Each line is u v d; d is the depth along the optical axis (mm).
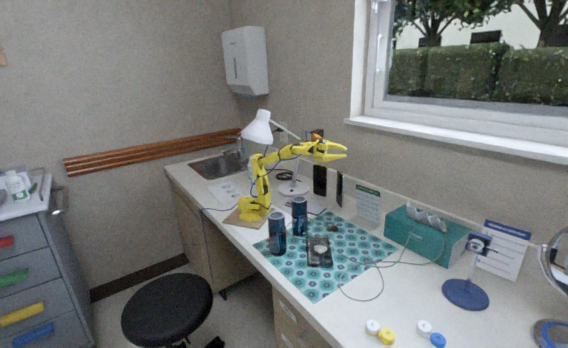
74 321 1262
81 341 1304
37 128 1368
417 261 845
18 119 1320
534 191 730
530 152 701
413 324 648
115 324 1588
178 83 1683
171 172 1637
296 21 1288
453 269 807
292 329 832
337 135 1254
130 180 1675
